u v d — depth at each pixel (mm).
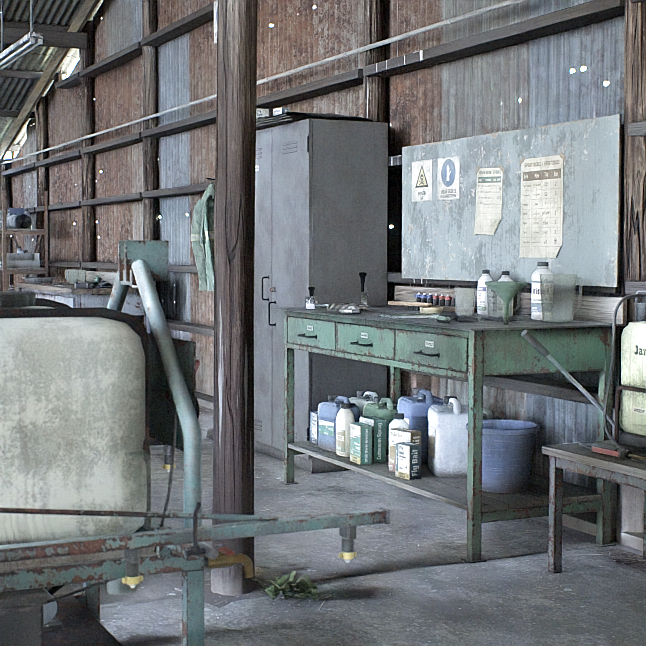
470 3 5995
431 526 5137
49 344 2572
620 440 4411
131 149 11103
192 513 2516
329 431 5804
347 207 6355
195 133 9582
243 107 3996
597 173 4868
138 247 3044
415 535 4974
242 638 3646
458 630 3727
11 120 14823
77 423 2598
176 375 2786
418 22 6427
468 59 6015
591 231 4910
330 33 7374
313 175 6264
